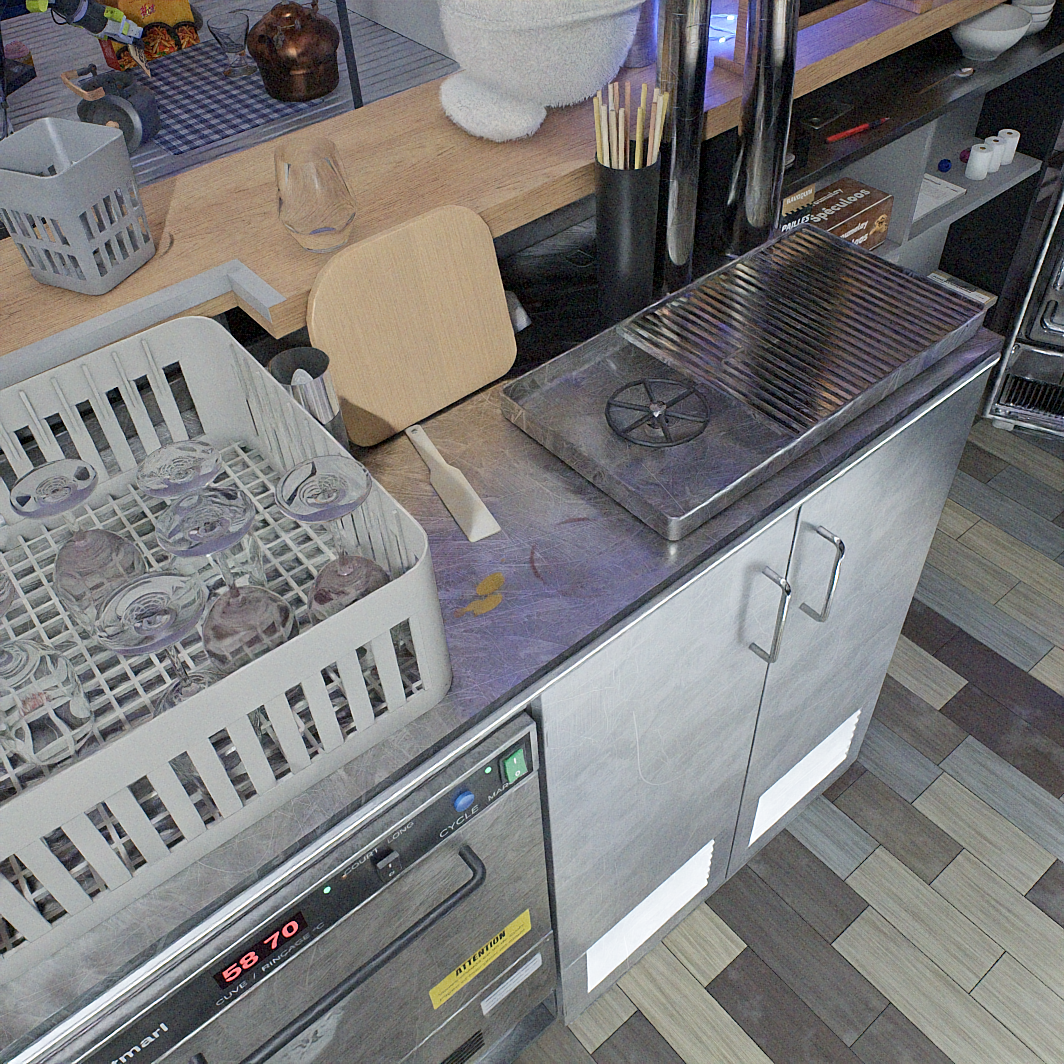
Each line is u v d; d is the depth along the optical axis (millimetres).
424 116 1306
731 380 1139
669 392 1173
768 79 1199
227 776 763
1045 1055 1563
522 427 1135
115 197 1012
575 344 1254
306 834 809
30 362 971
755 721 1399
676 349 1185
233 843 806
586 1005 1619
